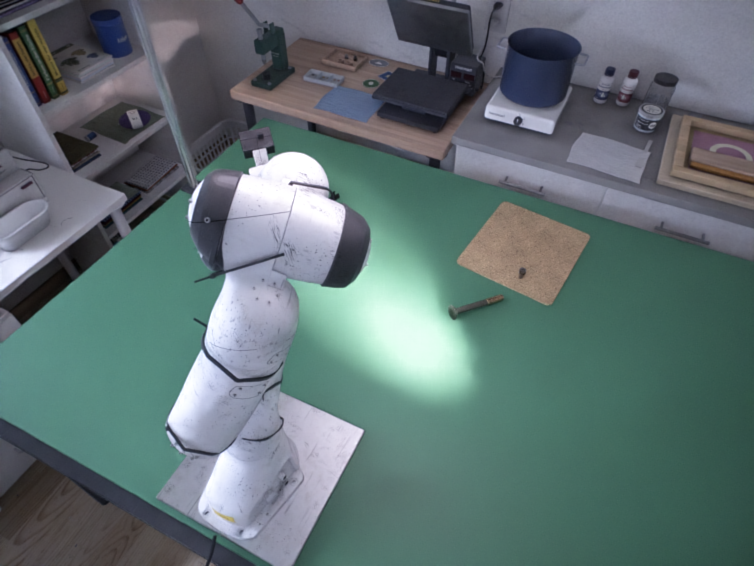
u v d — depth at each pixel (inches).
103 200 70.26
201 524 40.17
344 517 40.73
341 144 73.42
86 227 67.42
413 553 39.12
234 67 110.99
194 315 53.42
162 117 89.67
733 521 40.93
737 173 64.30
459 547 39.43
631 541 39.87
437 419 46.23
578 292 56.10
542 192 71.57
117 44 78.64
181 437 29.26
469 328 52.79
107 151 83.30
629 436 45.43
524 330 52.72
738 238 65.13
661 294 56.07
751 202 62.05
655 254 60.00
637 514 41.17
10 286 60.65
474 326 52.96
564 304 54.99
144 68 86.07
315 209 23.51
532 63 66.96
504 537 39.93
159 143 98.62
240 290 23.40
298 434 44.68
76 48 78.55
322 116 80.16
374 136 78.14
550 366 49.98
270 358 25.34
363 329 52.54
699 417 46.70
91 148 80.70
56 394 47.37
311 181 26.54
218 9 102.47
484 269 57.90
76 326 52.34
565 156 68.83
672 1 68.95
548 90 69.25
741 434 45.69
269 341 23.94
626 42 74.65
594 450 44.56
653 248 60.63
